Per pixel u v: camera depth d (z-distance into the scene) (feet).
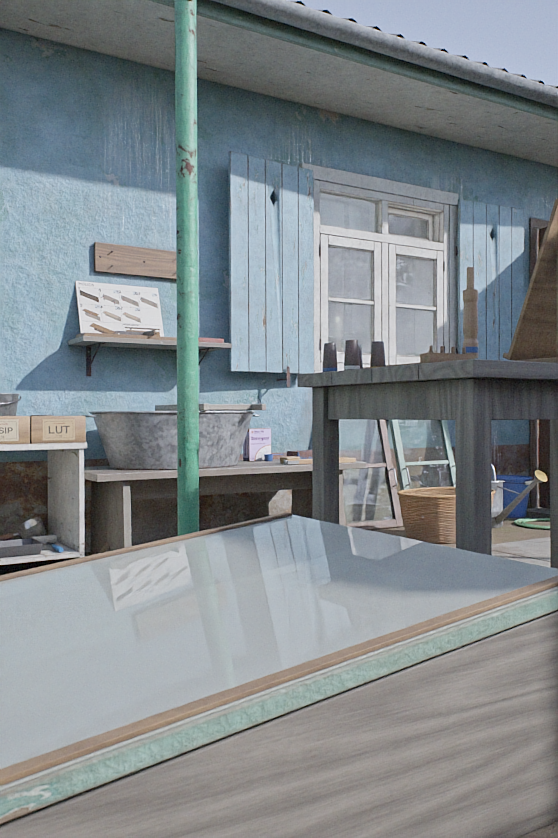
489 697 2.864
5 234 11.538
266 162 13.502
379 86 13.570
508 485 15.873
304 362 14.000
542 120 15.198
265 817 2.358
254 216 13.357
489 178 16.892
